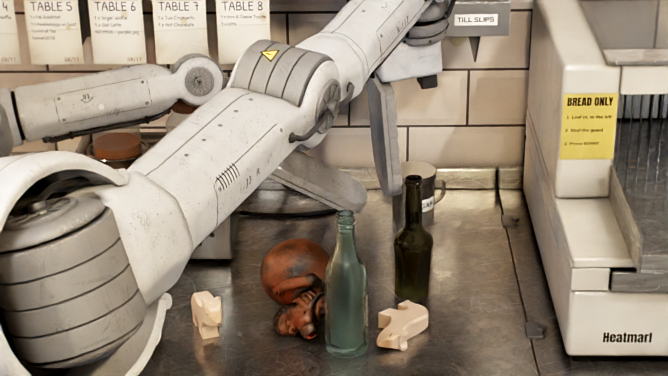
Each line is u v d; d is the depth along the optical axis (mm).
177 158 1246
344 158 2437
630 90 1946
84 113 1902
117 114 1917
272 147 1337
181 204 1210
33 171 1090
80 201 1127
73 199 1122
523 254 2220
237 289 2129
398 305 2032
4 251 1083
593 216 1967
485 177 2431
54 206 1120
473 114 2399
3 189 1074
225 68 2370
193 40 2012
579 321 1896
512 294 2105
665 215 1959
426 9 1732
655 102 2256
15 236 1086
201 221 1236
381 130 1795
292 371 1920
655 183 2025
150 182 1193
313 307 1977
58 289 1081
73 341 1093
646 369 1916
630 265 1858
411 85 2377
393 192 1837
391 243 2260
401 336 1953
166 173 1224
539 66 2179
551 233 2053
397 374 1910
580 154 1985
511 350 1962
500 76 2368
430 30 1738
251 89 1408
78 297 1087
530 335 1991
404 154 2434
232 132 1300
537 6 2202
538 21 2190
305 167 2016
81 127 1920
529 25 2331
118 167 2159
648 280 1858
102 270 1097
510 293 2108
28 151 2440
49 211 1111
